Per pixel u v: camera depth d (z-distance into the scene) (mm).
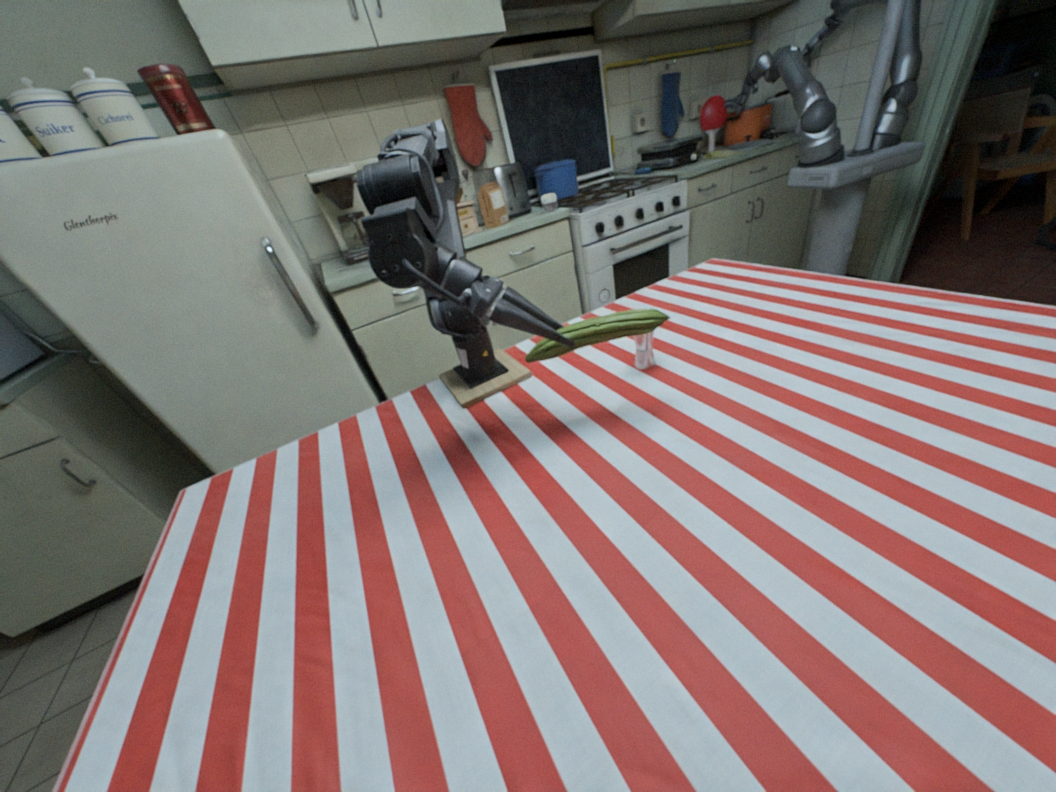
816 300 702
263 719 306
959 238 2607
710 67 2135
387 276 376
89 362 1377
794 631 285
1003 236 2497
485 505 448
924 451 391
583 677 287
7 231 817
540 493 446
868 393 476
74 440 1173
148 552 1376
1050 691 233
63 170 820
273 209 1113
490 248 1411
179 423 1115
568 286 1655
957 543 312
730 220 1990
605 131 1904
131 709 333
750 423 473
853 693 250
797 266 2487
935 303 615
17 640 1365
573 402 586
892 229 2003
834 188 1620
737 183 1904
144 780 288
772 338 624
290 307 1133
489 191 1391
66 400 1215
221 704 322
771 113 2099
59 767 997
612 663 291
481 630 330
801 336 612
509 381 654
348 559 422
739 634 290
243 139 1332
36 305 1253
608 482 440
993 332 526
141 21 1128
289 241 1127
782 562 327
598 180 1990
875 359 528
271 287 1089
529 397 622
